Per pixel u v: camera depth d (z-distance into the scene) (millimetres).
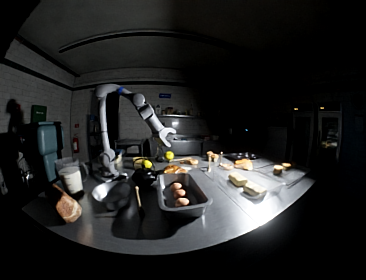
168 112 2563
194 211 304
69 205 164
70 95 1922
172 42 1602
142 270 198
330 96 1045
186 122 2925
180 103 2833
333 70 770
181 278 249
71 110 2048
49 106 1199
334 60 594
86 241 135
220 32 1274
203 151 2388
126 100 2483
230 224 276
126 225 246
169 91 2728
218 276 322
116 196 369
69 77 1684
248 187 440
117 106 6065
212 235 240
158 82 2628
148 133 2716
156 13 882
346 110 706
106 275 270
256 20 833
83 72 1964
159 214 323
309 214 844
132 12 769
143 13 838
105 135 503
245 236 234
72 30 569
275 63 1759
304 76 1591
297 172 548
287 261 377
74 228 151
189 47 1767
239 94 3241
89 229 178
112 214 275
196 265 211
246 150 2691
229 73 2785
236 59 2024
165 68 2624
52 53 695
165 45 1681
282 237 637
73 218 159
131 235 214
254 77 2748
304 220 794
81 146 2250
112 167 529
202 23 1115
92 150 2846
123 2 549
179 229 264
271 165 744
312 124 1209
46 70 803
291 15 457
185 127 2933
